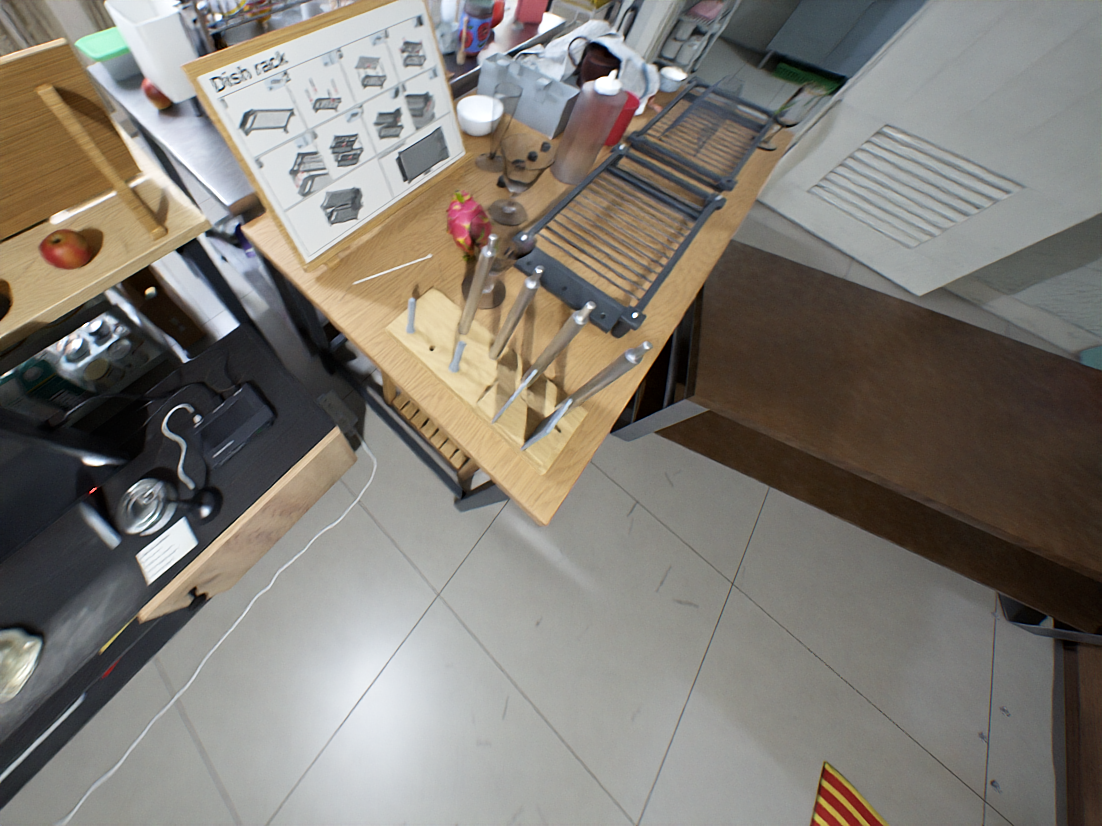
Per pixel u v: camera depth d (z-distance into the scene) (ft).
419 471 3.894
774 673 3.114
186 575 2.075
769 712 2.983
